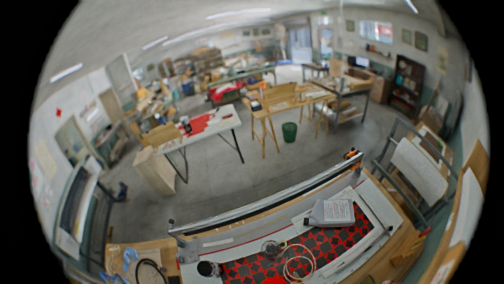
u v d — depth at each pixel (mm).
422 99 1901
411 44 1452
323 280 416
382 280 302
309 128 2644
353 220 546
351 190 727
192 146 2779
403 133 2099
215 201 1791
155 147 1585
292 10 4235
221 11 3231
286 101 1892
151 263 505
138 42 2704
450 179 425
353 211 580
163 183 1752
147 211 1716
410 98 2303
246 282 467
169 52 6371
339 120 2342
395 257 332
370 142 2113
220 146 2632
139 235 1391
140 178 2290
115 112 3666
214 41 7034
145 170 1521
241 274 499
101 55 1496
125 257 489
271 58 8205
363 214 600
